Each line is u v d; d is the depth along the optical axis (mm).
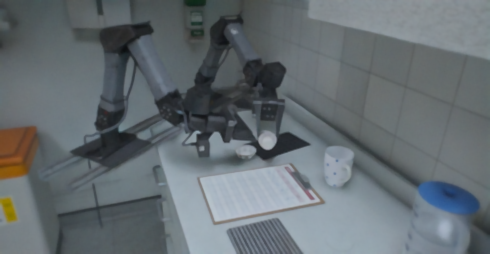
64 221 2126
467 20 454
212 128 961
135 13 1808
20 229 1617
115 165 1081
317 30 1306
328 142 1275
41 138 1884
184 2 1826
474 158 780
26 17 1641
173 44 1944
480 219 786
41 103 1814
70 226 2148
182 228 845
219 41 1304
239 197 957
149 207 2309
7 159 1470
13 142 1585
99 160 1057
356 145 1141
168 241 1570
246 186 1007
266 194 973
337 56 1211
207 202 935
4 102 1749
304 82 1449
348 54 1152
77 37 1753
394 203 953
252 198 954
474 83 757
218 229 842
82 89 1861
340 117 1243
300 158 1176
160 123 1420
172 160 1144
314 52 1346
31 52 1705
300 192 985
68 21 1710
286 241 803
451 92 812
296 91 1525
